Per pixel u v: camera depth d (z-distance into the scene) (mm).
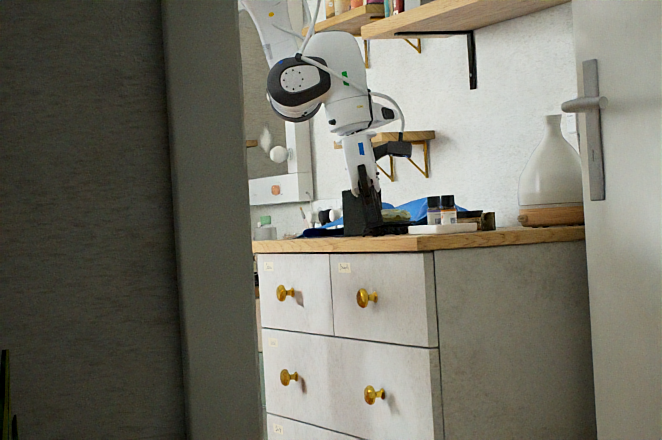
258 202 4886
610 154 2697
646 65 2580
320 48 3057
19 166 1357
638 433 2664
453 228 2831
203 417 1389
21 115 1359
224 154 1399
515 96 3419
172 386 1397
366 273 3006
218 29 1399
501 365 2807
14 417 1259
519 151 3416
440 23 3416
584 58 2758
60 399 1365
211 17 1397
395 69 3996
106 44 1383
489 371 2799
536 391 2828
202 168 1392
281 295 3365
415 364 2820
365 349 3031
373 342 2996
